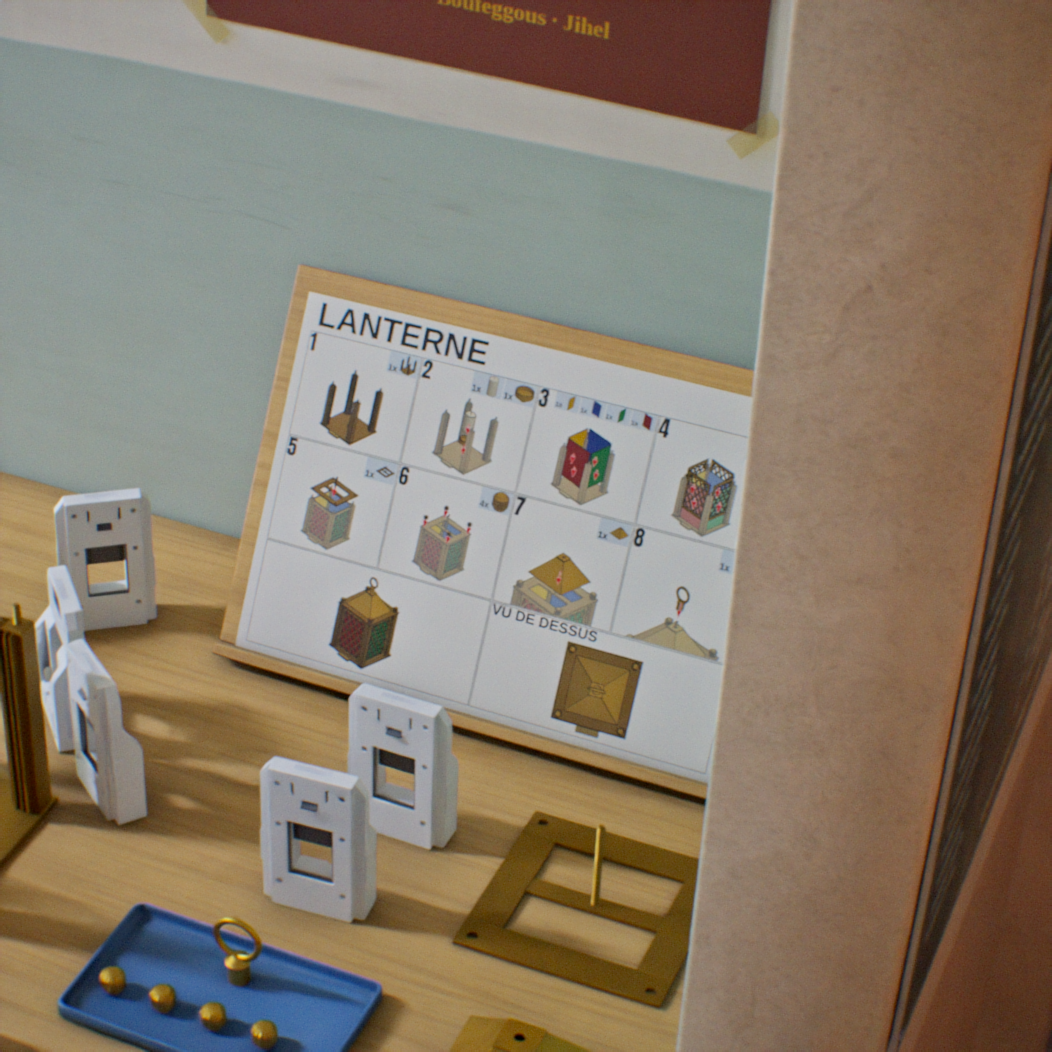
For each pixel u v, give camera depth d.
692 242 1.788
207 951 1.666
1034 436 1.167
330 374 1.913
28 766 1.757
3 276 2.073
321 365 1.915
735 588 1.161
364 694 1.722
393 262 1.904
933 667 1.138
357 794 1.642
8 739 1.742
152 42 1.885
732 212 1.762
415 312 1.888
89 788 1.804
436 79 1.802
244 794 1.819
